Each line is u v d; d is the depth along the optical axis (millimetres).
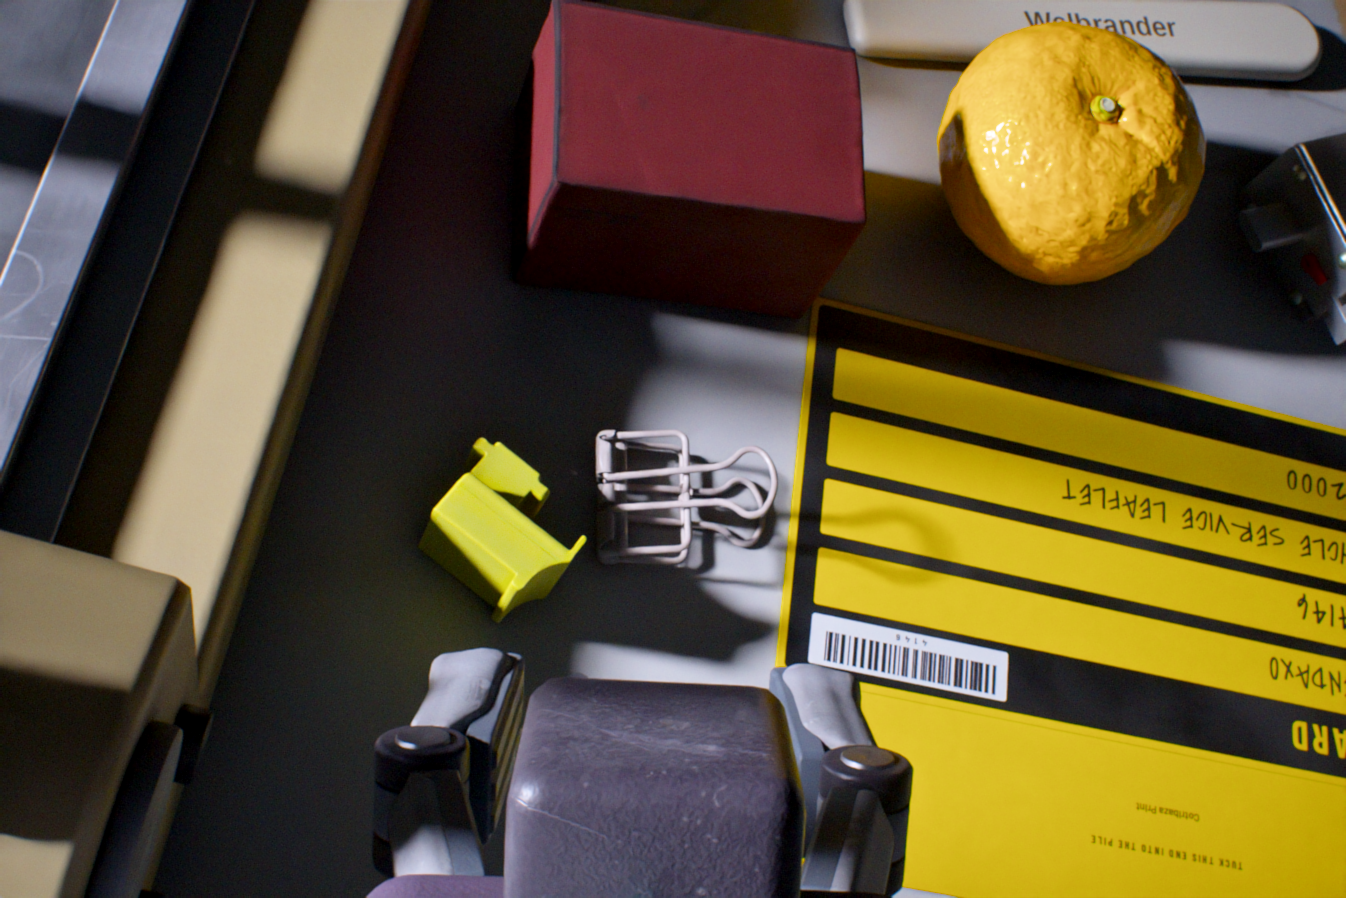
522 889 127
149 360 337
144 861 211
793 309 428
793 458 420
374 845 211
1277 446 465
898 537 420
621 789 126
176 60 359
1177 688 428
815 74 400
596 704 141
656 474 394
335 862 353
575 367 412
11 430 312
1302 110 516
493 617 379
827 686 241
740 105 391
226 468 334
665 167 379
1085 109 421
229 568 328
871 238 451
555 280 412
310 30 376
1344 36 533
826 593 409
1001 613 421
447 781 201
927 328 445
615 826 126
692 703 143
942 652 412
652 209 382
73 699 194
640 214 384
